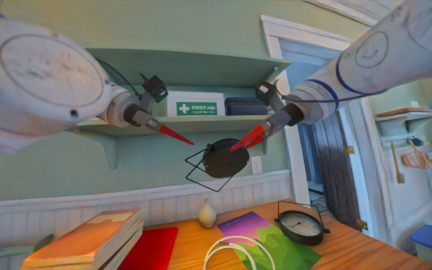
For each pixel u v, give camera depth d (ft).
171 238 1.310
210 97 1.526
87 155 1.651
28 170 1.448
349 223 3.582
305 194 2.235
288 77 6.823
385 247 0.869
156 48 1.323
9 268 1.220
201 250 1.126
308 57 3.461
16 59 0.239
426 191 3.311
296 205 1.812
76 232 0.956
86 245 0.802
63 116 0.325
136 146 1.816
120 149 1.761
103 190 1.623
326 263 0.845
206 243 1.216
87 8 2.002
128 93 0.827
